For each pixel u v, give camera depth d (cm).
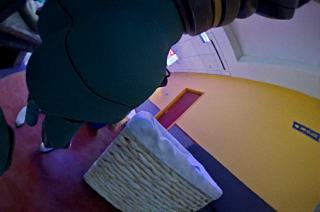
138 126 16.2
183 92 391.0
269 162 90.7
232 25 168.9
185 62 424.8
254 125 144.8
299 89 90.2
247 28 143.2
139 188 16.9
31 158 9.0
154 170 16.8
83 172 19.1
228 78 271.8
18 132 8.5
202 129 221.0
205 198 17.1
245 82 218.1
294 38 60.3
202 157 149.7
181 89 402.8
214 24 5.4
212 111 236.0
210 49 258.3
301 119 74.4
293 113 92.2
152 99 510.8
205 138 200.8
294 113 90.4
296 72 82.6
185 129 253.3
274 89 145.8
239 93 212.6
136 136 16.4
